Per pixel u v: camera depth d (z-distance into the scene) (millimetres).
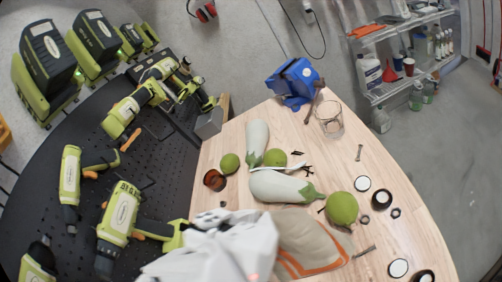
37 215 85
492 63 558
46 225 96
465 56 979
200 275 53
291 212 224
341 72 1076
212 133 739
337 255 199
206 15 757
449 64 1125
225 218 130
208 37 850
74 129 236
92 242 176
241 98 1130
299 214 231
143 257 265
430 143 915
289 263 222
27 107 115
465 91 853
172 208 436
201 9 713
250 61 977
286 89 583
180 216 447
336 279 200
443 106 981
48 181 137
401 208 222
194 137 727
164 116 613
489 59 588
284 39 910
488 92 614
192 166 624
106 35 305
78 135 244
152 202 382
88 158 229
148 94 456
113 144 340
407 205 218
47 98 160
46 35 110
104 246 170
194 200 519
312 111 531
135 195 290
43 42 106
